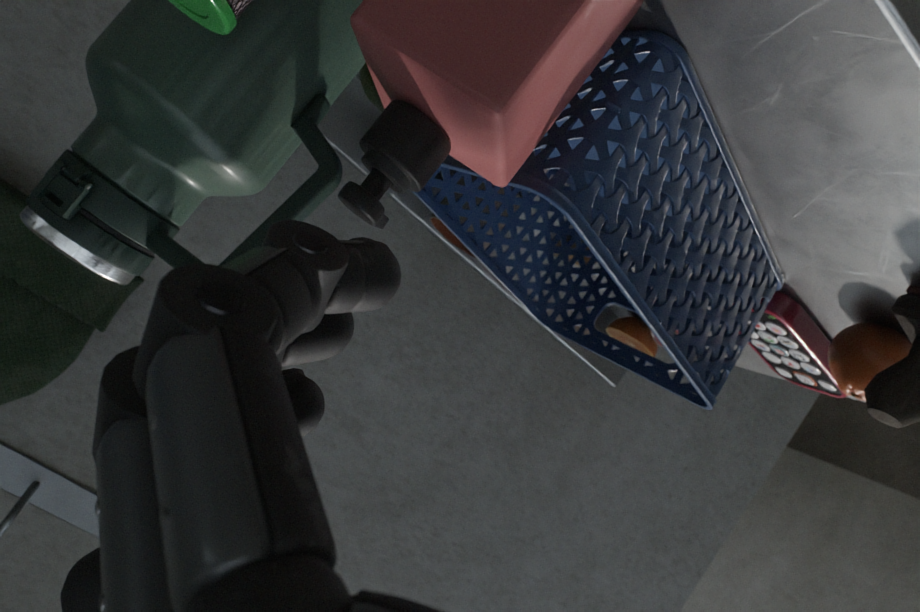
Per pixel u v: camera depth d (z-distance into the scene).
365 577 0.823
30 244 0.592
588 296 0.618
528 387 0.872
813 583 2.539
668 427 0.962
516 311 0.852
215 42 0.344
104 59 0.342
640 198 0.356
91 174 0.353
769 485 2.956
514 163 0.303
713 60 0.337
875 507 2.538
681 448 0.976
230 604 0.061
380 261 0.126
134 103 0.341
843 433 2.835
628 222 0.357
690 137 0.369
